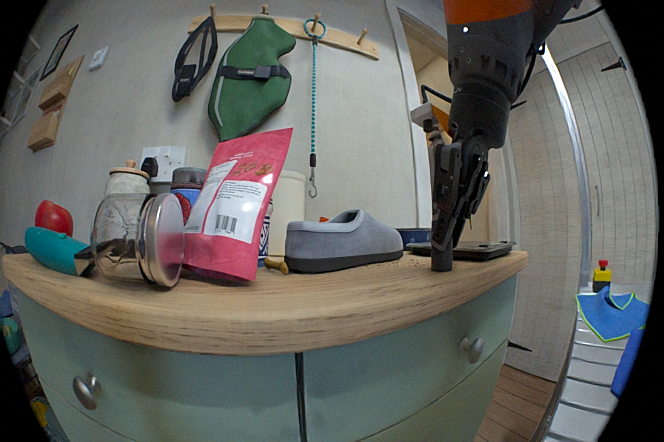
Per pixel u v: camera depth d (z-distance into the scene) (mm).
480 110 144
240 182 204
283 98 498
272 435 128
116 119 367
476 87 142
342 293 160
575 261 464
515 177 908
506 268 217
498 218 990
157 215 115
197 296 129
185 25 440
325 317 127
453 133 208
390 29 722
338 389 150
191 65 404
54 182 245
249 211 189
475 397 232
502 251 255
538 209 747
